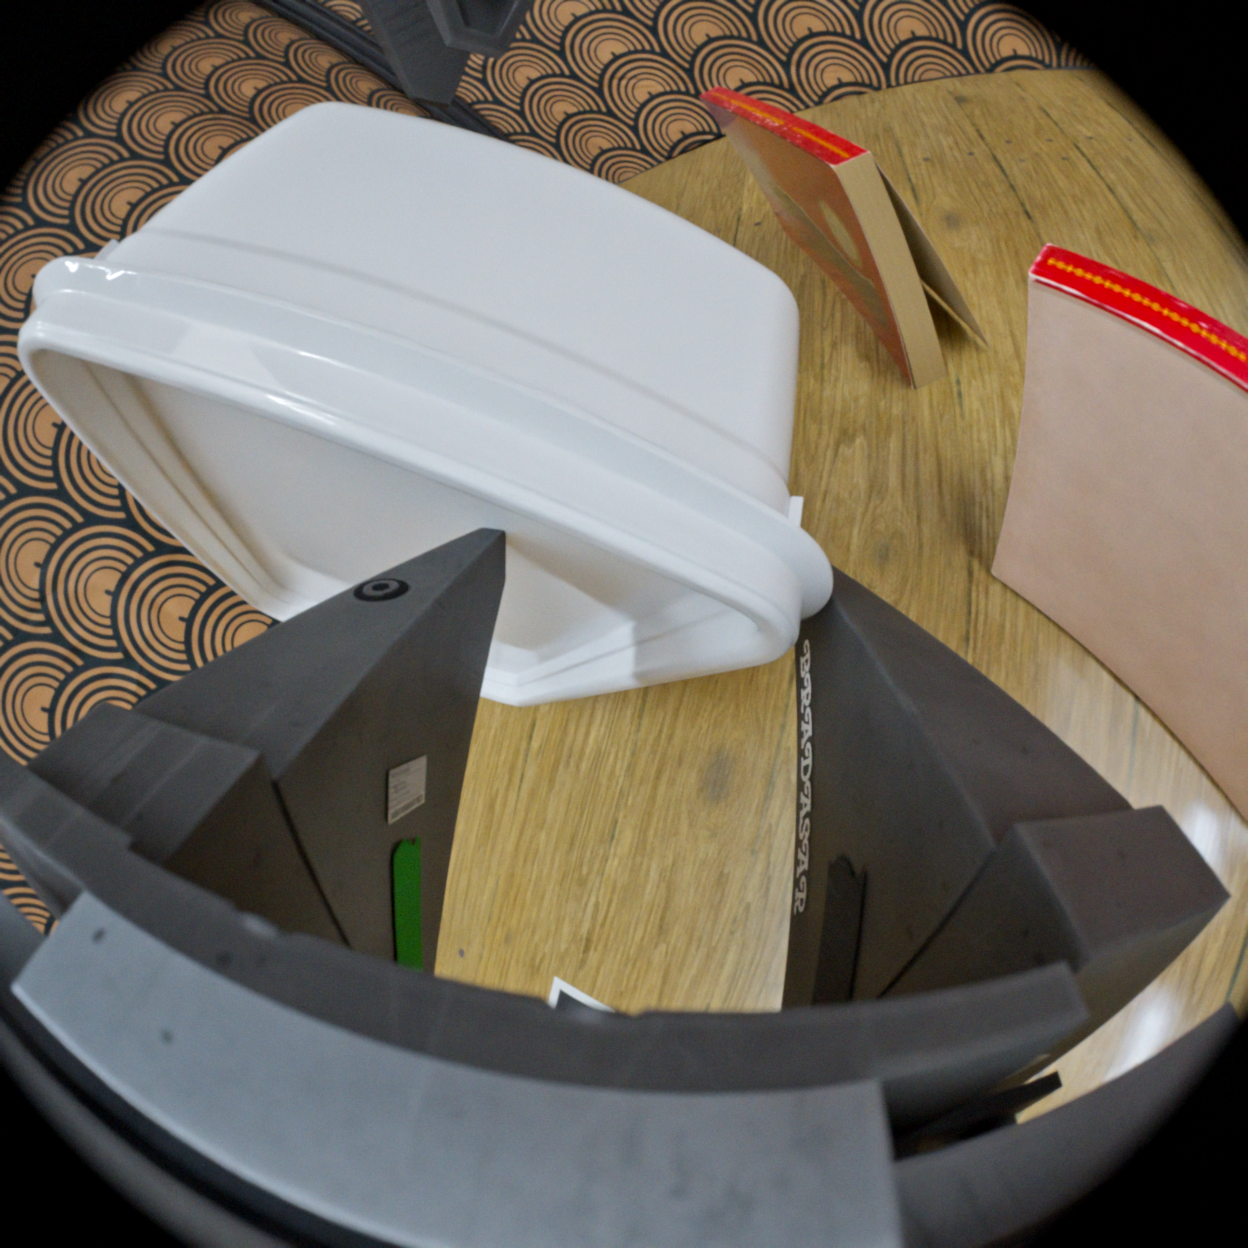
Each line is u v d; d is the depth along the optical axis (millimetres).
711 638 98
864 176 130
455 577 77
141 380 68
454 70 77
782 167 194
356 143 61
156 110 186
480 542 93
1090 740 144
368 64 330
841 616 76
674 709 277
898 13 197
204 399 73
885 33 229
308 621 61
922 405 229
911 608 211
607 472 60
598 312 71
